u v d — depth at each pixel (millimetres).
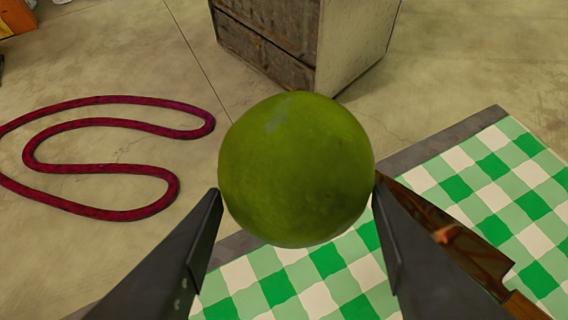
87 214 1286
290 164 113
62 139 1526
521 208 363
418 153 409
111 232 1270
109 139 1518
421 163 401
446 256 103
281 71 1529
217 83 1693
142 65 1787
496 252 331
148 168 1393
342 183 117
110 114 1601
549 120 1504
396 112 1554
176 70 1756
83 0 2161
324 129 116
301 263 339
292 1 1163
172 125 1551
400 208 126
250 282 331
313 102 125
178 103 1590
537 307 290
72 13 2083
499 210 364
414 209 363
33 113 1585
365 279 327
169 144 1492
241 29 1533
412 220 120
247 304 319
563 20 1906
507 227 352
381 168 399
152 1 2123
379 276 329
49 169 1406
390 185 383
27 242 1256
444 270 98
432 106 1568
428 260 102
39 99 1674
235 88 1670
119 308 94
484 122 432
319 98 129
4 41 1952
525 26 1881
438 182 385
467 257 328
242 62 1774
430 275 97
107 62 1811
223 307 319
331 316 311
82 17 2055
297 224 119
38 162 1428
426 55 1765
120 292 99
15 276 1186
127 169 1394
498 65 1710
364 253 343
